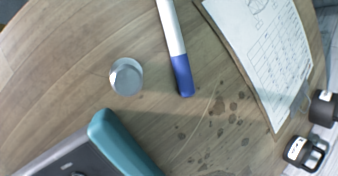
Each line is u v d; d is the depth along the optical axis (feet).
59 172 0.330
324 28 2.176
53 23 0.379
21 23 0.332
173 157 0.599
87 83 0.452
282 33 0.677
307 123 1.037
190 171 0.644
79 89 0.446
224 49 0.587
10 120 0.361
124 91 0.285
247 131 0.717
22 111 0.379
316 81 0.978
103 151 0.360
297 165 0.787
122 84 0.282
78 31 0.414
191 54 0.546
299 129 0.980
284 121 0.823
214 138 0.649
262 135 0.775
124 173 0.390
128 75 0.283
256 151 0.787
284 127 0.838
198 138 0.620
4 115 0.348
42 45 0.378
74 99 0.444
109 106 0.486
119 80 0.279
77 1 0.392
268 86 0.690
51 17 0.372
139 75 0.290
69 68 0.424
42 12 0.356
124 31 0.462
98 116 0.394
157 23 0.490
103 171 0.374
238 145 0.715
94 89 0.462
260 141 0.780
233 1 0.546
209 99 0.602
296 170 0.982
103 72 0.463
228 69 0.609
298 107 0.828
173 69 0.535
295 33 0.727
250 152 0.767
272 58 0.671
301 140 0.851
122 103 0.499
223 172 0.723
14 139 0.372
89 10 0.412
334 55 1.543
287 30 0.692
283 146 0.917
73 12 0.396
